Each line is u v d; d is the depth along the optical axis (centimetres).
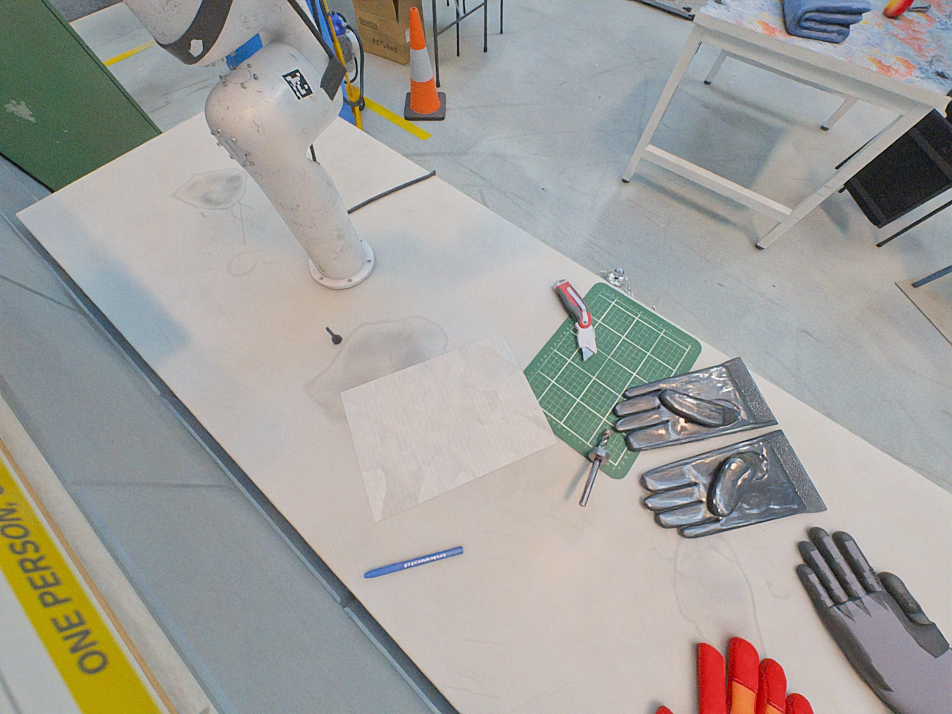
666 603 43.6
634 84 238.1
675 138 215.5
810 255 179.0
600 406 53.6
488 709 39.5
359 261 61.4
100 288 62.1
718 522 46.3
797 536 46.8
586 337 57.0
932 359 155.6
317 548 45.8
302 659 31.1
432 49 253.9
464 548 45.9
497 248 66.4
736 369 55.4
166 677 21.6
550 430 52.0
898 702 38.0
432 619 42.8
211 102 35.1
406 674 41.2
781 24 126.1
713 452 49.9
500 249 66.3
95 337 54.2
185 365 56.2
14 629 16.9
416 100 215.2
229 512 41.7
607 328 59.2
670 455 51.0
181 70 241.2
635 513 47.8
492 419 52.8
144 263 64.4
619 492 48.9
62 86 115.3
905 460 137.6
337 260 57.4
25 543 20.5
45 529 22.0
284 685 27.4
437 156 207.4
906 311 165.7
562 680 40.5
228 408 53.4
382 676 37.5
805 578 43.9
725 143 213.9
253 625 30.1
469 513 47.7
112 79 123.1
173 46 30.6
